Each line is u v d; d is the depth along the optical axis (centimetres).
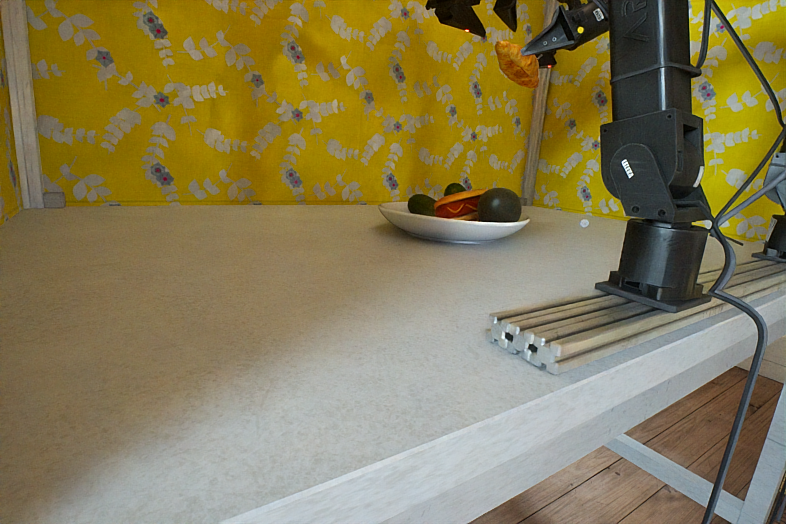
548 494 126.1
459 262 53.2
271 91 91.5
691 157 33.3
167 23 78.0
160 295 34.1
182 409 19.5
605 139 35.6
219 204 91.0
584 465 139.8
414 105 112.5
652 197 32.1
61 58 70.7
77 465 15.5
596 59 121.1
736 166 95.1
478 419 20.4
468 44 117.5
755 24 89.6
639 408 33.1
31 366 22.0
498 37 122.9
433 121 117.1
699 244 32.8
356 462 17.0
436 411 20.9
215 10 81.9
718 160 98.0
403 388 22.8
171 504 14.2
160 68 79.2
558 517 117.7
